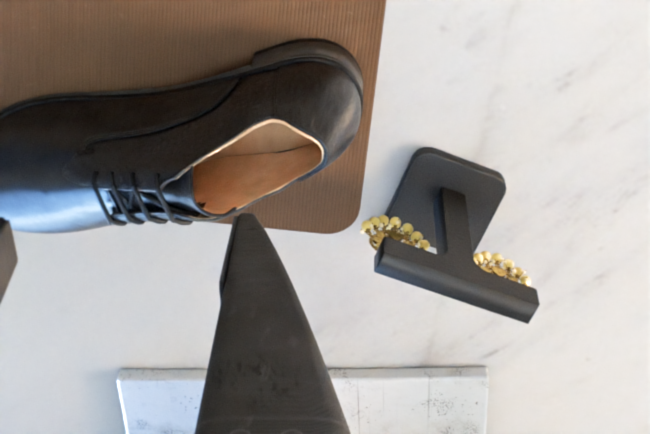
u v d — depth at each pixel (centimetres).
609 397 91.4
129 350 90.6
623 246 83.9
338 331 88.8
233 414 21.8
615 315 87.2
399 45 76.5
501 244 84.2
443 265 72.1
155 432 93.0
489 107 78.6
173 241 85.2
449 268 72.0
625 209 82.3
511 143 80.0
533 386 91.0
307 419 21.6
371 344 89.4
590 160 80.4
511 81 77.5
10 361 91.8
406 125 79.6
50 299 88.4
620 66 76.6
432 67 77.3
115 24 76.0
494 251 84.6
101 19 75.8
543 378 90.5
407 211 82.0
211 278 86.7
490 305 72.5
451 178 80.5
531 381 90.7
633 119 78.6
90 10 75.5
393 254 70.9
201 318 88.7
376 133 80.0
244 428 21.5
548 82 77.5
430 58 76.9
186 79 77.9
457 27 75.7
